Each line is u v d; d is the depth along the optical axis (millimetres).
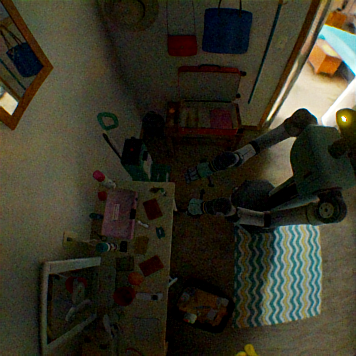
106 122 1217
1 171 441
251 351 1131
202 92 1497
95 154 1097
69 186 836
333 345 993
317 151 596
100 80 1053
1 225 430
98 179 922
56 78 652
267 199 1492
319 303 1244
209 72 1288
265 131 2078
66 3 546
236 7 820
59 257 718
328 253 1444
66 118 775
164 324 774
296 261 1463
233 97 1515
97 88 1032
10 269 433
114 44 1137
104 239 985
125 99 1538
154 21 925
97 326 771
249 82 1436
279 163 1896
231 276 1484
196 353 1187
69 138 818
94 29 847
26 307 453
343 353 913
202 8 858
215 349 1192
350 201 1629
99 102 1084
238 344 1192
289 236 1572
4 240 434
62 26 585
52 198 707
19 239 501
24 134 531
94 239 893
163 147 2074
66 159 806
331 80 2492
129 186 1108
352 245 1428
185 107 1675
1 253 411
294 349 1074
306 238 1540
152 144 2101
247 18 823
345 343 965
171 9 878
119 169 1513
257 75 1306
